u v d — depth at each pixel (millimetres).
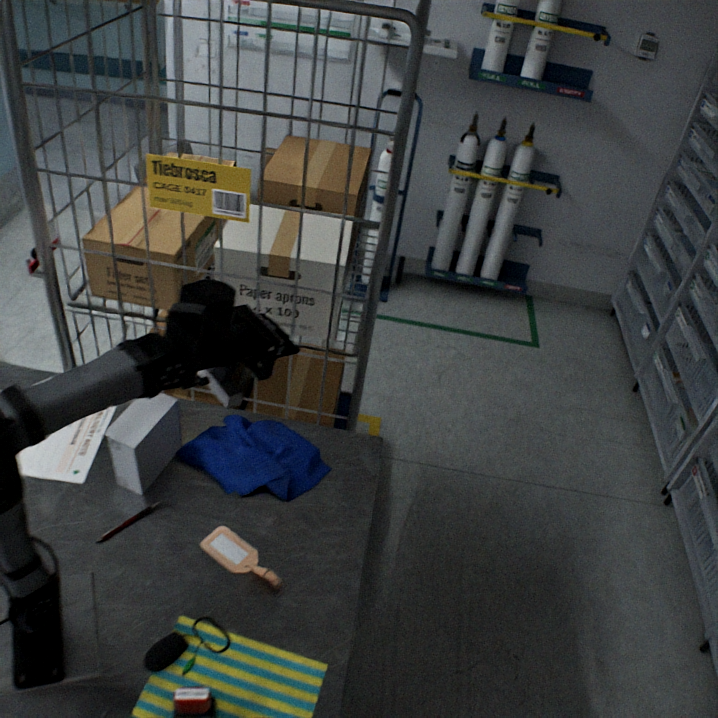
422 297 3466
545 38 2633
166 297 1523
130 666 915
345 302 3347
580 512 2432
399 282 3484
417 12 1032
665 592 2177
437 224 3286
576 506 2454
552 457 2648
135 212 1571
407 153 3204
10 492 687
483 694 1842
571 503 2463
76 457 1208
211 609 1006
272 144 3281
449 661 1917
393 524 2302
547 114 2964
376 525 2291
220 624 988
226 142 3310
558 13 2576
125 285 1523
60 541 1063
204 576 1050
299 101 3113
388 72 2958
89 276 1527
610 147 3012
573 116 2948
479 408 2834
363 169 1703
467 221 3372
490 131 3064
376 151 3222
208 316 802
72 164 4279
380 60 2927
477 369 3044
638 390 3058
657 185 3090
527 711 1810
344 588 1064
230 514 1154
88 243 1463
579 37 2716
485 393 2916
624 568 2246
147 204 1609
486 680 1878
